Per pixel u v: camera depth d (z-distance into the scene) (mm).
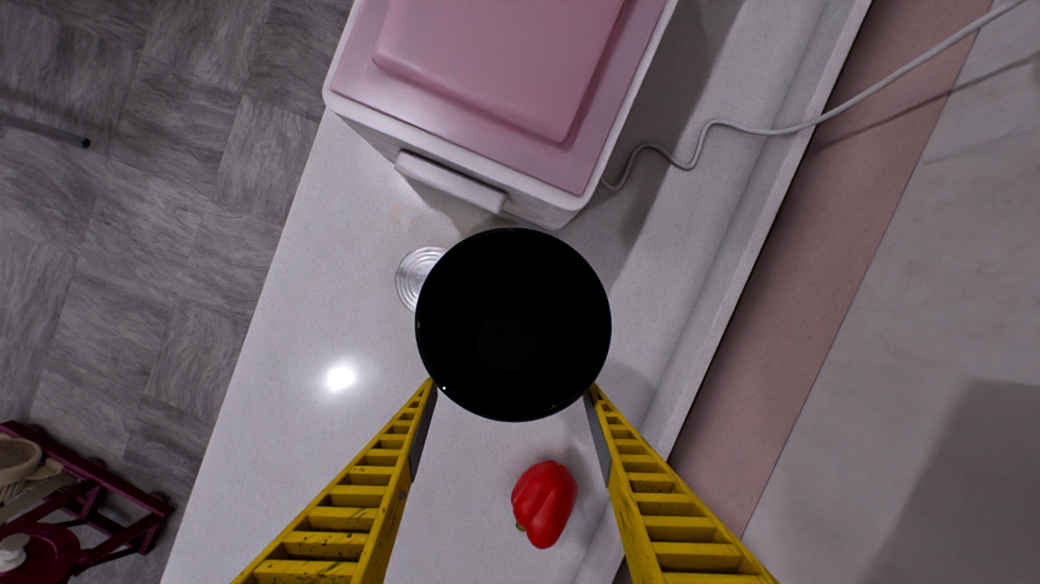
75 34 1371
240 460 507
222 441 506
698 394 445
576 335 216
